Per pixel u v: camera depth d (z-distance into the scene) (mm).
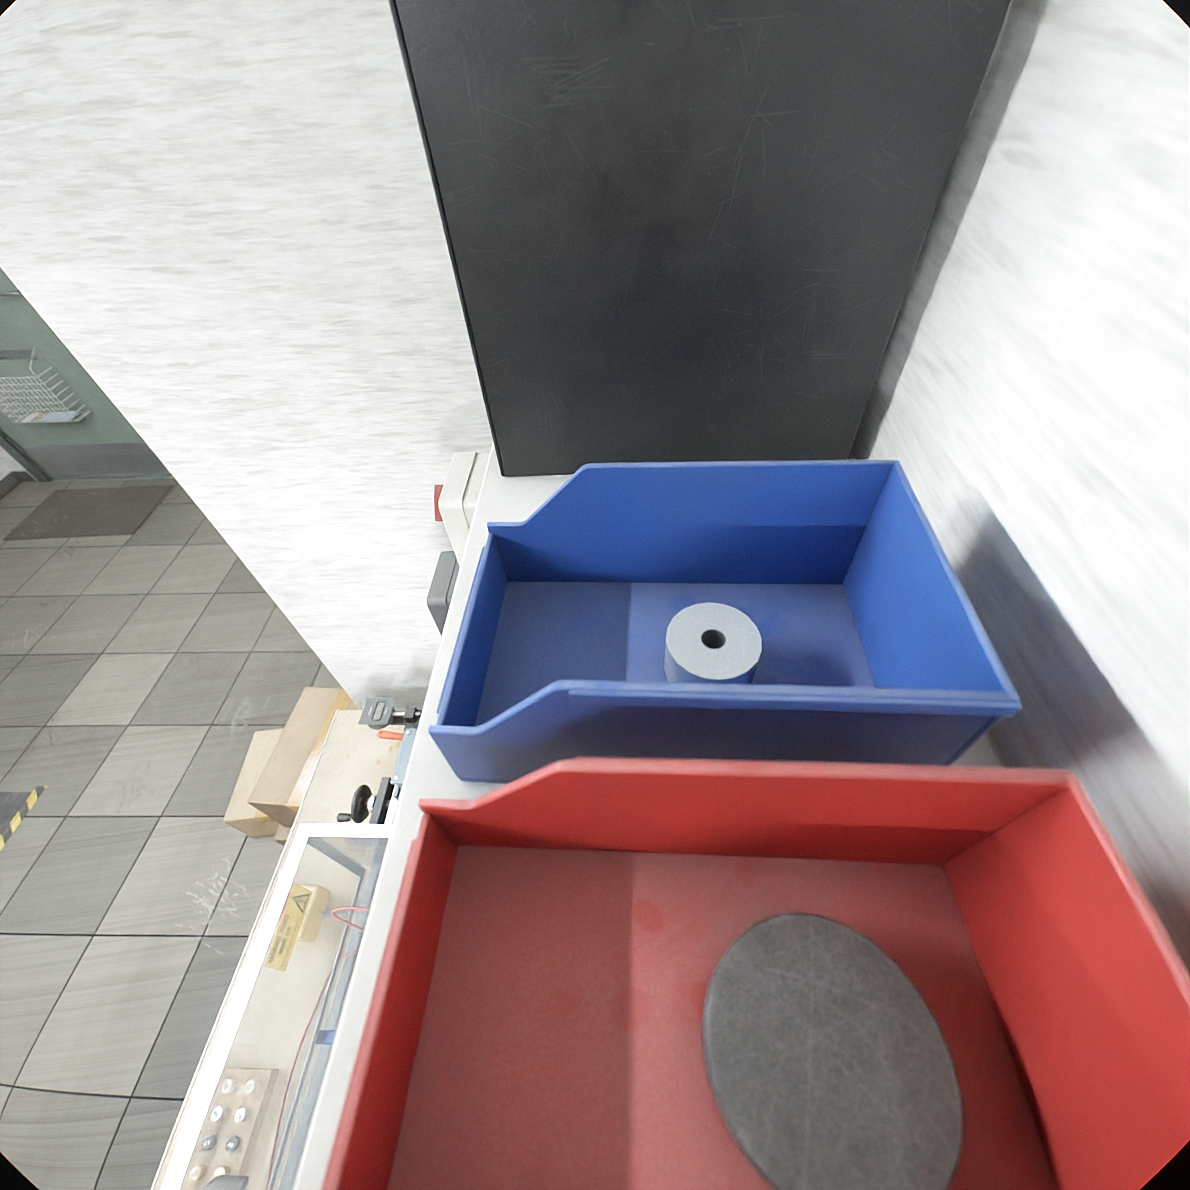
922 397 264
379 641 1084
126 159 507
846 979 148
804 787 138
